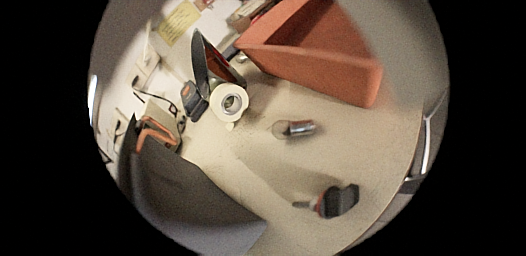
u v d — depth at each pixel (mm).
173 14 356
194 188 93
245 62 314
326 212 55
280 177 121
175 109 355
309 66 121
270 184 120
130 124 73
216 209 74
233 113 203
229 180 145
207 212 60
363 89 90
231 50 378
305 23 278
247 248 53
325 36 215
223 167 164
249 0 466
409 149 58
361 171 82
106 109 197
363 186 70
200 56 232
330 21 236
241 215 81
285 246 54
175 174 90
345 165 95
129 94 297
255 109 204
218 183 149
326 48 197
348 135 112
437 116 272
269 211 97
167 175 74
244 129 190
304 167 116
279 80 215
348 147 105
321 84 136
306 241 52
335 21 228
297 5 260
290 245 53
